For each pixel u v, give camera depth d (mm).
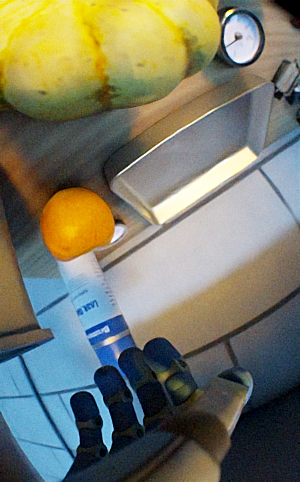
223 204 296
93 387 405
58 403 459
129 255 383
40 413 499
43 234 165
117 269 394
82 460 56
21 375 545
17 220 189
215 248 302
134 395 354
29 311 72
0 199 92
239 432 193
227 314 284
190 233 326
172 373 75
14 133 105
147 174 211
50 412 475
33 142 120
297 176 214
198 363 300
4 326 58
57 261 282
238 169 230
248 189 271
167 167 212
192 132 167
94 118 122
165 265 346
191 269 322
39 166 143
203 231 314
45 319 489
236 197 283
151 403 75
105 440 377
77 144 140
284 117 164
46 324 487
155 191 253
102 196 221
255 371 242
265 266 255
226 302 287
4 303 63
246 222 274
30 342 59
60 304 465
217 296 296
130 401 85
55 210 154
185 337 317
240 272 278
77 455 60
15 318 64
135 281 373
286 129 197
